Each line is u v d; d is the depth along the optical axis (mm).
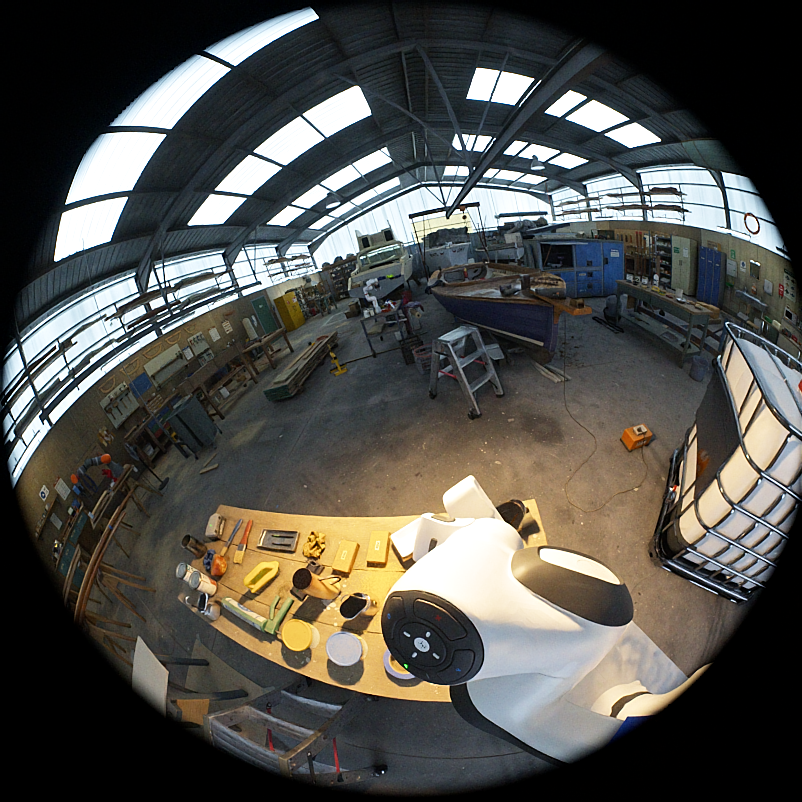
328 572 607
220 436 3341
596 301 4150
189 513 1920
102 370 2093
